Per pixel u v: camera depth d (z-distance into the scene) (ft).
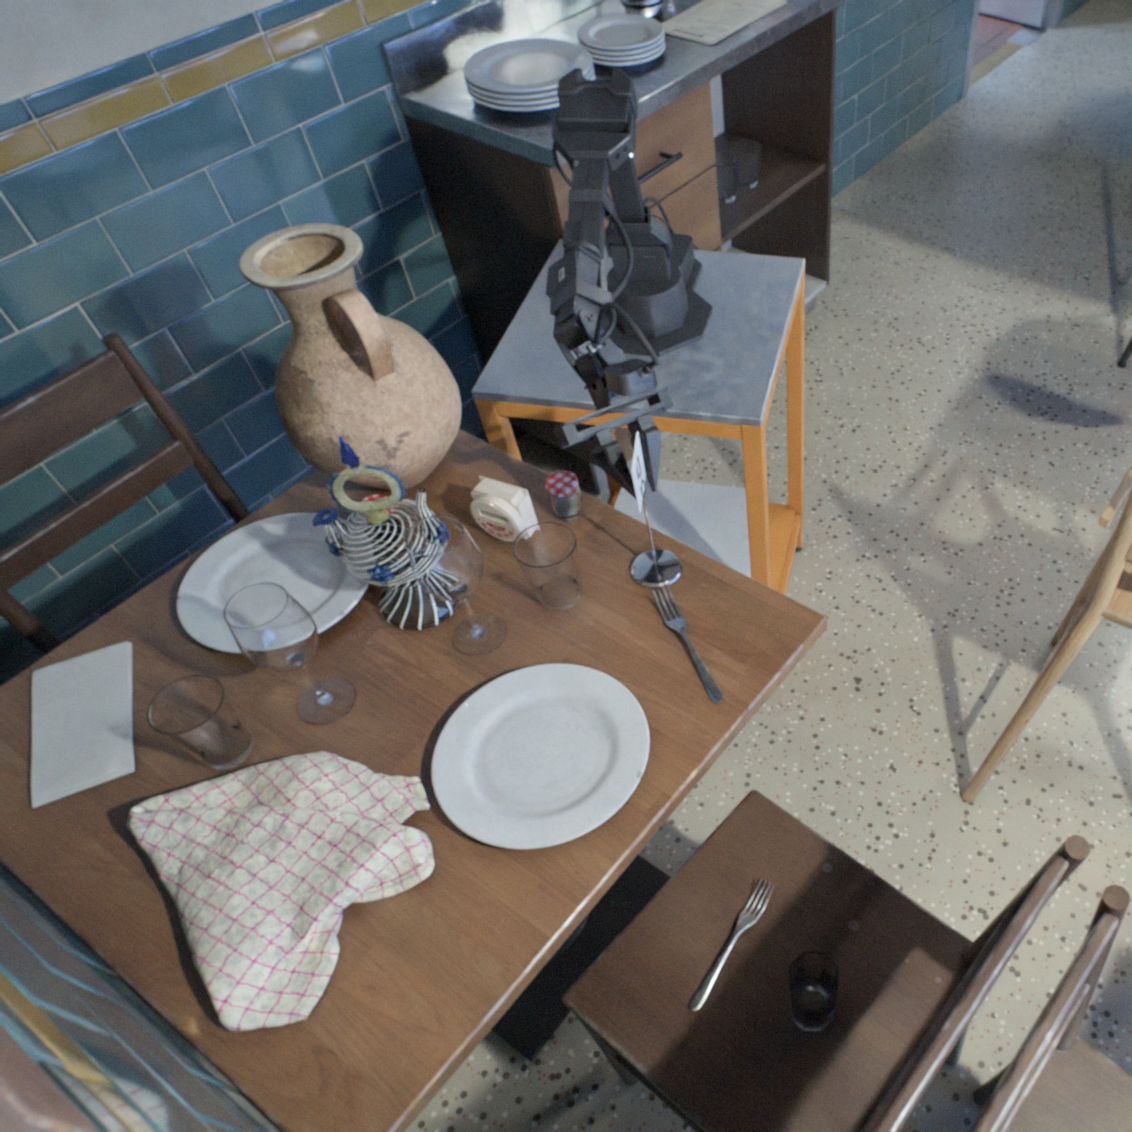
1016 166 11.545
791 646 3.882
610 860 3.300
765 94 8.247
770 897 4.210
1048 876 2.923
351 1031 2.947
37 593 5.541
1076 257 10.272
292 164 5.645
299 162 5.675
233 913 3.035
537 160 5.658
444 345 7.227
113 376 4.646
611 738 3.563
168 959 3.087
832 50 7.626
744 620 3.967
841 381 8.931
